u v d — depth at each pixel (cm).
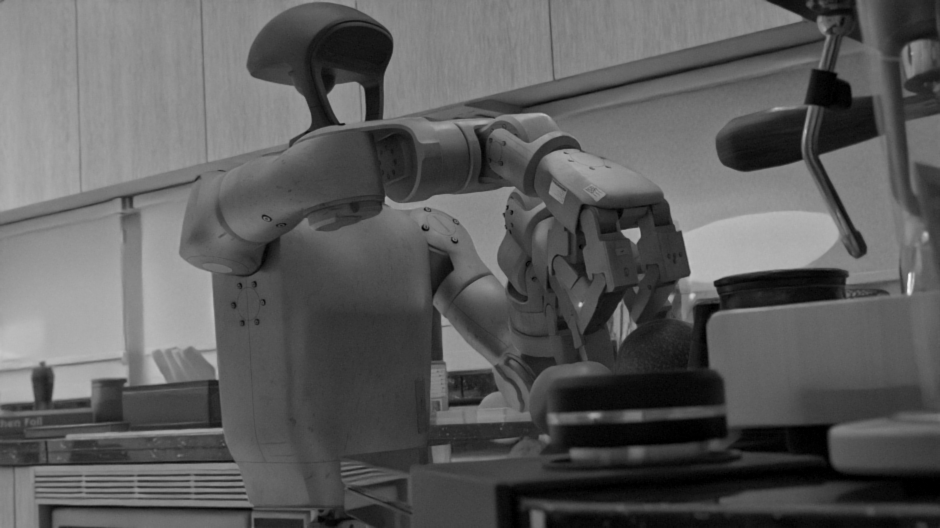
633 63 187.1
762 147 73.9
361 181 96.8
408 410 122.4
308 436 114.0
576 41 192.1
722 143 75.2
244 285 117.0
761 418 58.4
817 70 66.1
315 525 122.5
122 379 267.2
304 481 115.3
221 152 241.3
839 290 82.4
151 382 284.1
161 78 253.5
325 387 114.8
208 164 245.7
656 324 95.0
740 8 175.5
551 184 95.9
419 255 126.6
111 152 262.6
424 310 124.9
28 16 283.6
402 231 125.6
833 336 56.4
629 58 186.2
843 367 56.1
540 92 210.7
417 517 56.0
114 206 288.7
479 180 104.7
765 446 65.0
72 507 206.5
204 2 246.3
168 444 188.9
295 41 121.2
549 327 114.5
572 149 99.9
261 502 119.3
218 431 189.8
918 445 36.9
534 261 108.7
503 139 101.1
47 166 276.6
